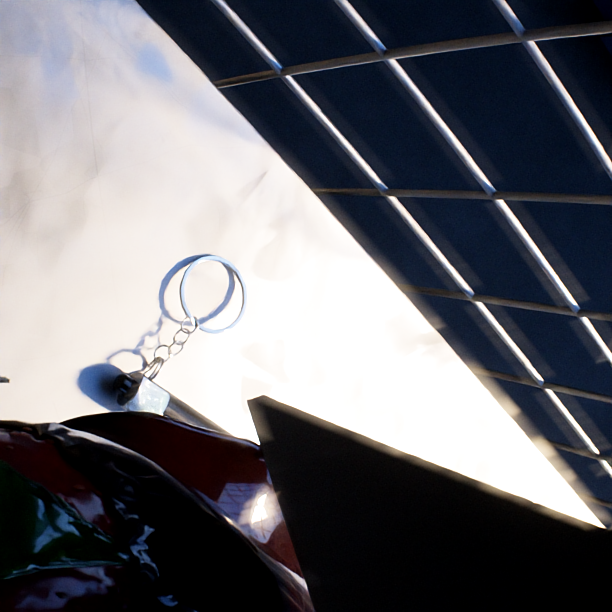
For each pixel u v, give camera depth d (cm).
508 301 39.1
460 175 151.7
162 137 33.2
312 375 37.9
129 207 32.8
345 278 38.3
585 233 171.0
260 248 36.0
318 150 135.9
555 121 163.6
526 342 164.6
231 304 35.5
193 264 34.2
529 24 157.9
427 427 41.7
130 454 6.9
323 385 38.3
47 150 30.9
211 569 6.4
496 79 154.4
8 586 5.4
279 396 37.2
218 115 34.4
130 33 32.0
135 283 33.3
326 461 6.0
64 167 31.3
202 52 123.9
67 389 32.2
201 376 35.2
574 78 165.7
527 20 157.5
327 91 135.7
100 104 31.8
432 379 41.6
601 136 171.4
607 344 178.3
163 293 33.9
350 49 137.2
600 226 173.4
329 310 38.1
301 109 133.6
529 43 24.6
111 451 6.8
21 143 30.3
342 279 38.3
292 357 37.3
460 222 152.7
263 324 36.4
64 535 5.5
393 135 143.3
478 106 152.6
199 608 6.2
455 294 41.7
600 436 180.4
